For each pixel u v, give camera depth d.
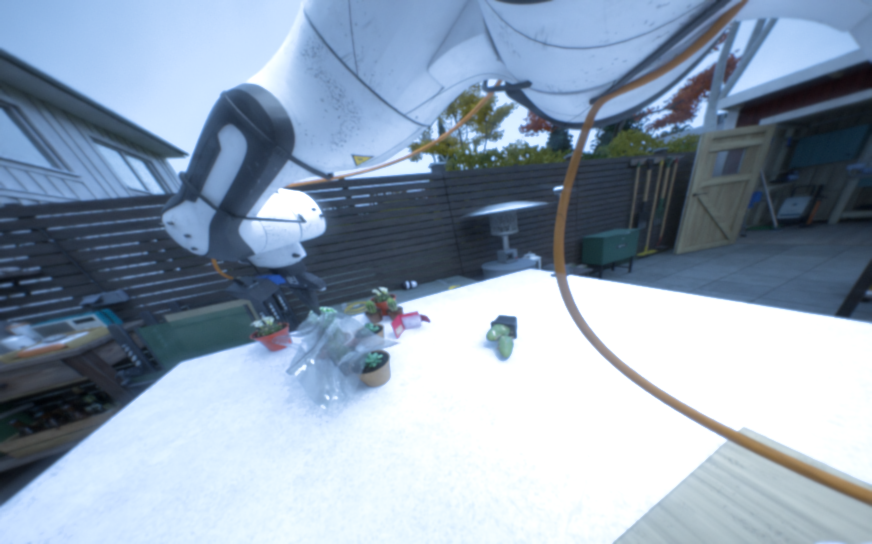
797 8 0.085
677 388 0.402
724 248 3.184
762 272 2.246
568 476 0.299
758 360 0.435
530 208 2.227
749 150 2.771
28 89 3.705
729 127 2.976
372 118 0.163
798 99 2.524
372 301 0.958
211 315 1.141
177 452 0.433
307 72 0.144
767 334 0.500
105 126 4.940
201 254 0.258
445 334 0.721
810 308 1.574
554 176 2.213
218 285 1.470
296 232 0.314
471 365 0.552
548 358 0.533
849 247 2.529
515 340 0.628
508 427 0.379
